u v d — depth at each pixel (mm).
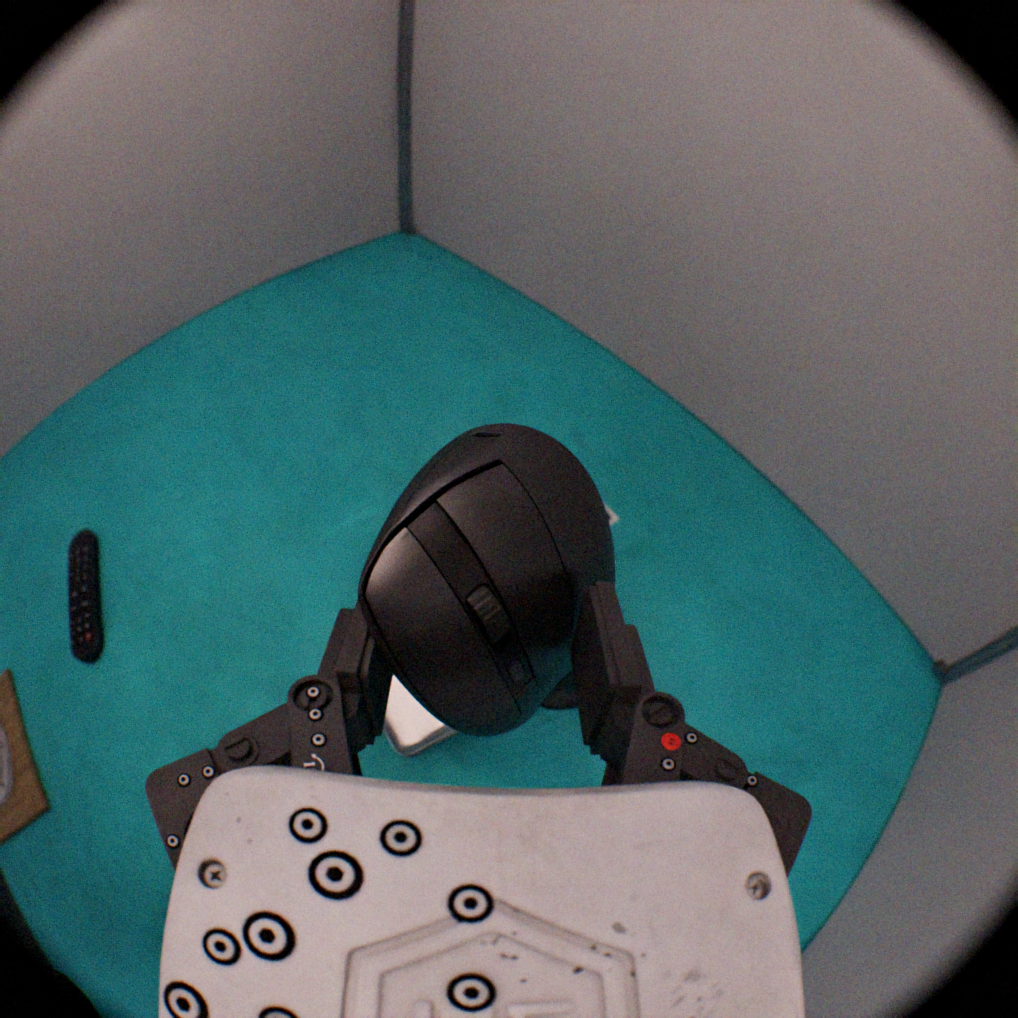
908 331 318
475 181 679
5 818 206
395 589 104
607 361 686
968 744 282
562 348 693
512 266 752
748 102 295
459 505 113
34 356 471
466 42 463
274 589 450
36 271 382
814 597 491
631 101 392
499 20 397
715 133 352
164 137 405
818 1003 152
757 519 548
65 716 324
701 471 582
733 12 212
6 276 333
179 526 477
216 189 555
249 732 84
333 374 628
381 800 59
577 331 723
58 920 164
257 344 663
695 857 52
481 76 503
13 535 429
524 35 399
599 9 305
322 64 479
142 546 456
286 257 769
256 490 513
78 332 527
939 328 283
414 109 648
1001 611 318
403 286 767
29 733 294
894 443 397
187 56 308
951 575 382
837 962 189
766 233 393
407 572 105
